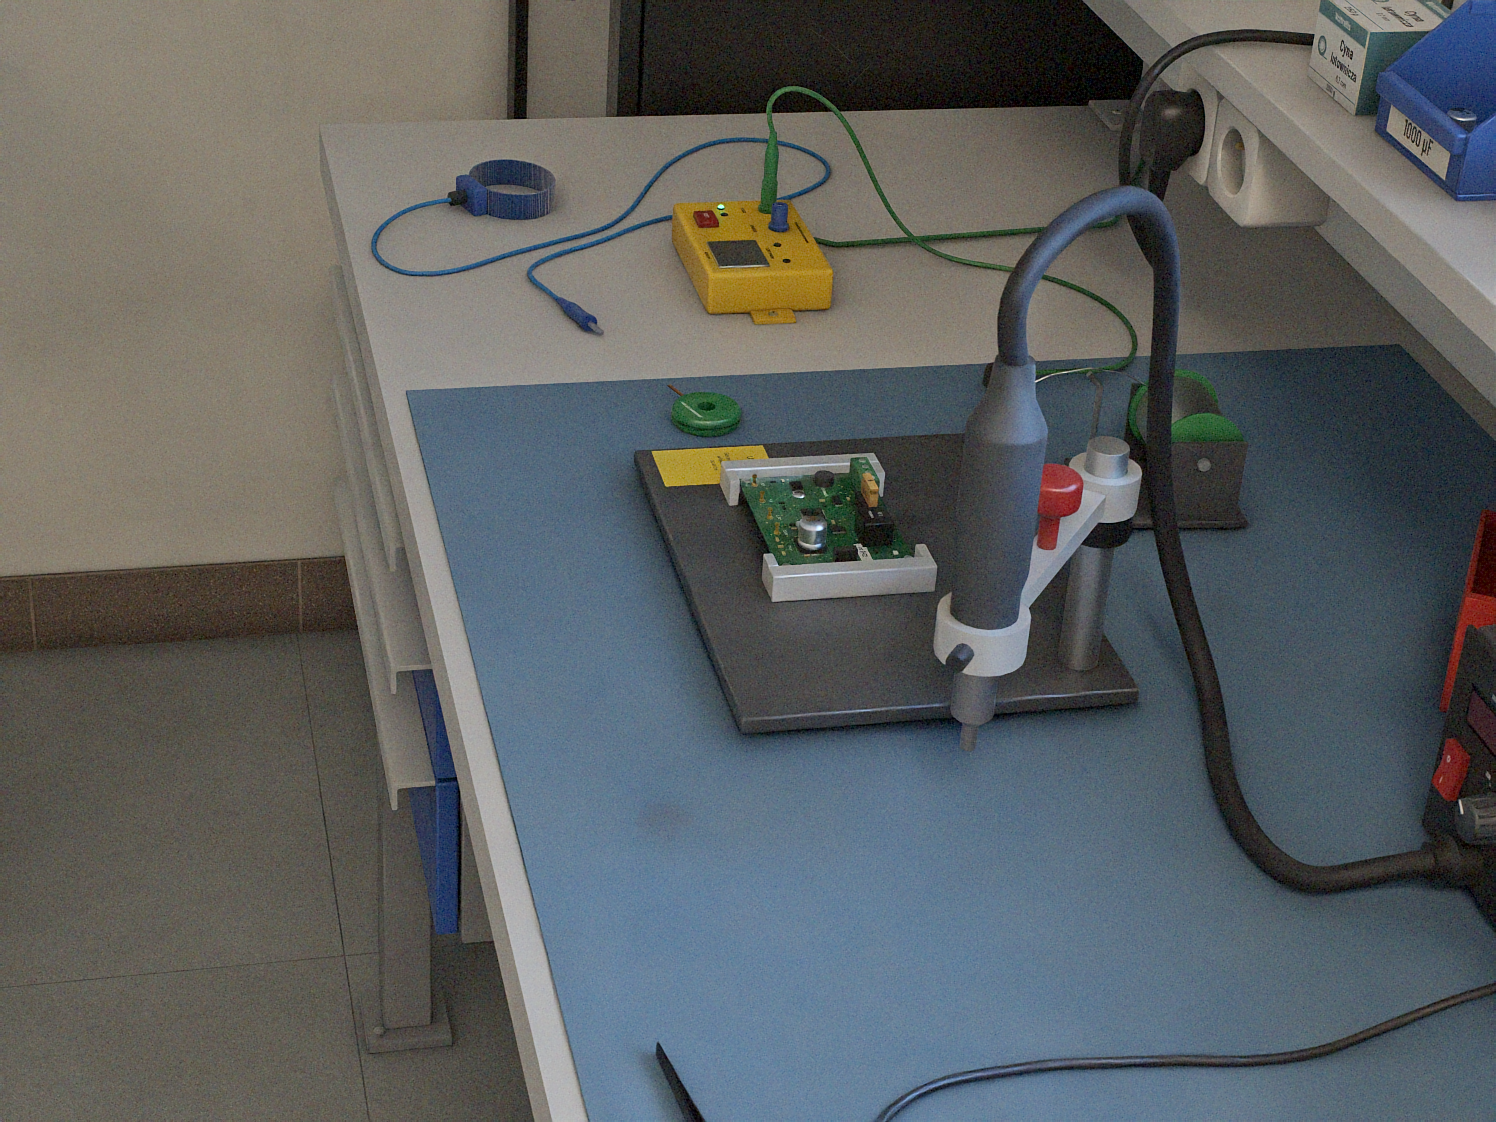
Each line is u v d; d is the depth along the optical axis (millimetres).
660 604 1488
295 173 2838
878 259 1933
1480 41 1436
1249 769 1379
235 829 2780
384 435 1700
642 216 1977
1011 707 1394
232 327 2911
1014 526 1194
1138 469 1371
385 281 1848
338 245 1979
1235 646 1486
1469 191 1366
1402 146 1422
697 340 1795
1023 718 1409
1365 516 1629
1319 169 1431
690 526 1531
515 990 1215
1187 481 1578
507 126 2120
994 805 1337
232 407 2960
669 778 1340
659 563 1527
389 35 2784
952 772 1360
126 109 2761
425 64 2809
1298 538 1600
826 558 1485
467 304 1823
